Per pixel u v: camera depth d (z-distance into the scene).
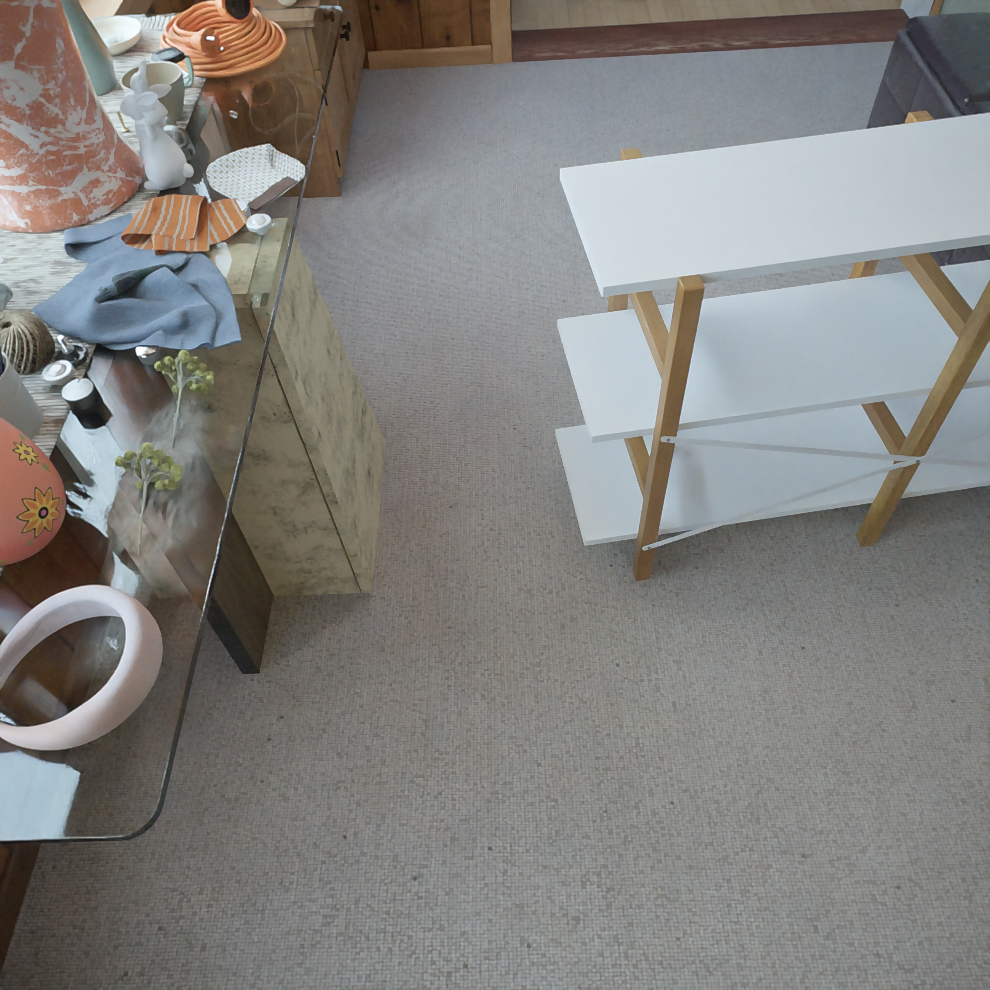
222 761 1.524
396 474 1.920
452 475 1.911
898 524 1.772
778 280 2.277
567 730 1.529
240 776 1.505
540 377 2.092
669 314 1.556
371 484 1.785
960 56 2.078
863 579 1.694
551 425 1.991
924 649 1.595
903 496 1.668
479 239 2.454
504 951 1.315
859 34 3.090
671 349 1.221
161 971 1.321
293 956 1.325
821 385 1.427
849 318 1.526
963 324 1.306
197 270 1.171
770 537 1.767
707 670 1.589
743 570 1.720
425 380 2.104
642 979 1.283
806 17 3.193
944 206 1.211
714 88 2.924
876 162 1.288
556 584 1.720
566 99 2.926
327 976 1.306
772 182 1.269
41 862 1.431
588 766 1.487
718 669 1.589
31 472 0.826
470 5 2.969
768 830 1.407
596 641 1.637
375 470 1.837
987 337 1.288
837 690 1.553
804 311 1.544
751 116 2.800
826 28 3.131
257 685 1.613
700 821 1.421
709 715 1.534
